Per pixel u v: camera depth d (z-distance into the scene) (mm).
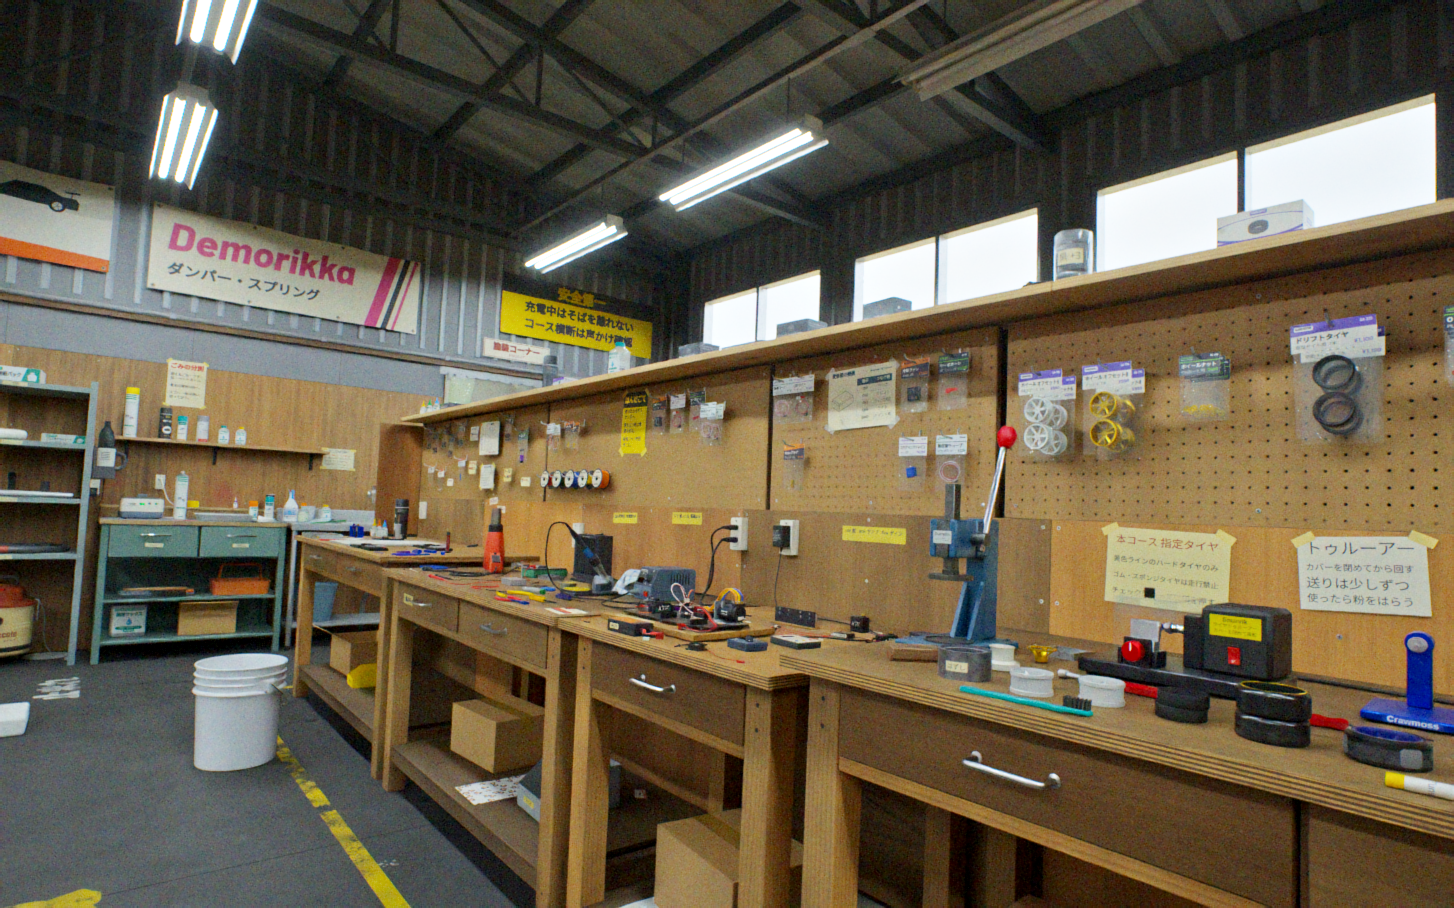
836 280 5882
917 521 1748
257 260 5322
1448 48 3231
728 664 1280
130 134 4915
